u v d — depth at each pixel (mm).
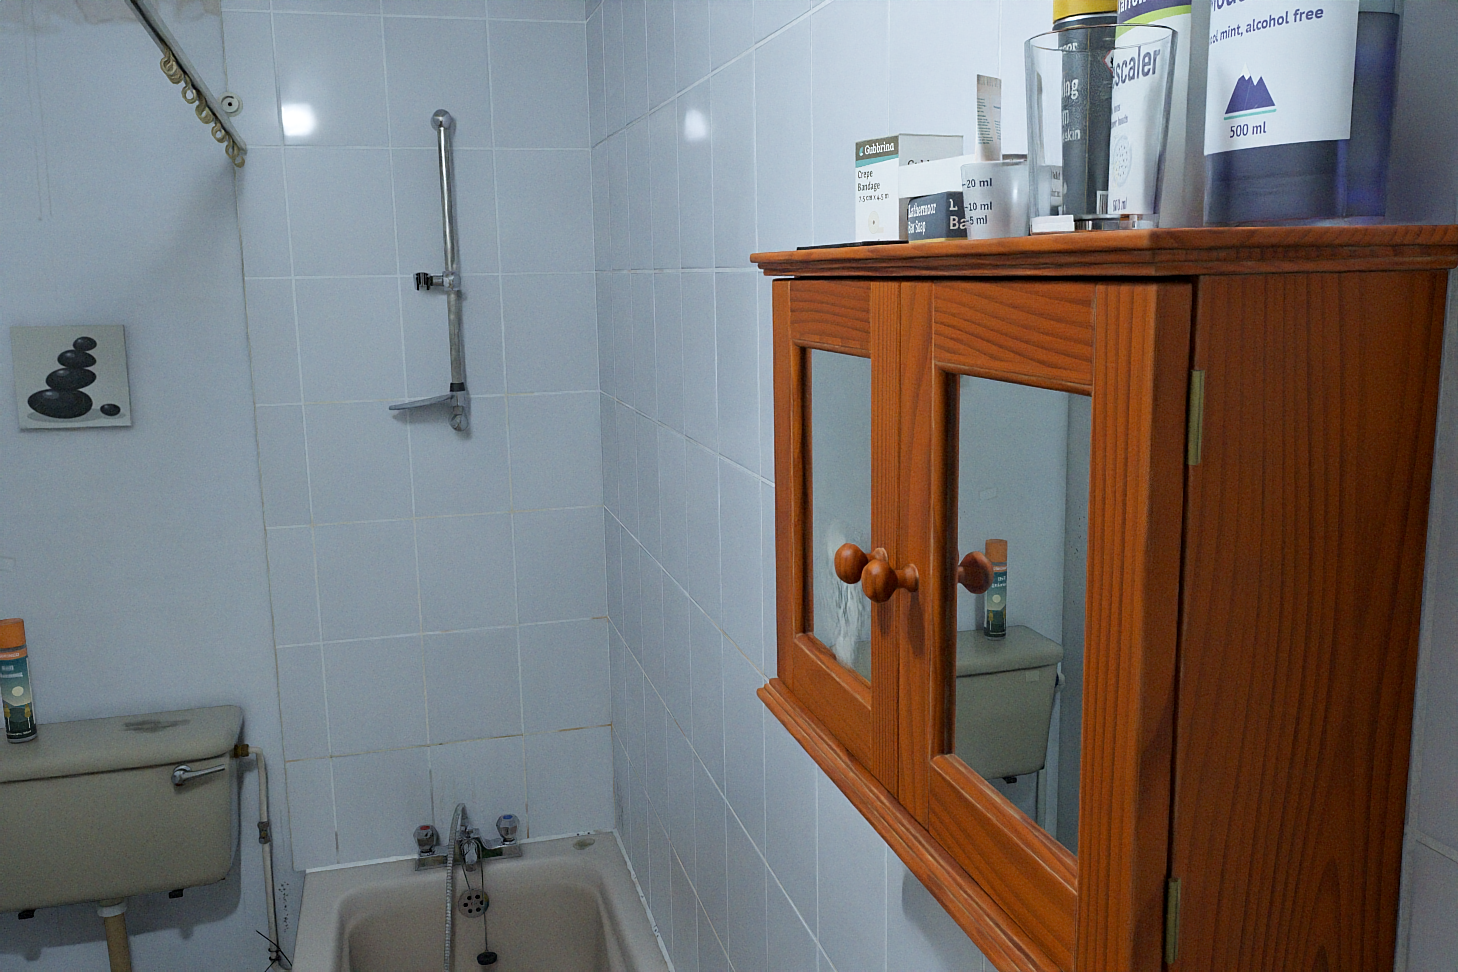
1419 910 566
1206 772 536
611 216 2466
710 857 1969
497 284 2651
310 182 2522
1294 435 520
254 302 2531
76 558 2529
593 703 2859
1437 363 533
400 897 2700
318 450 2610
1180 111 598
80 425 2469
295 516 2619
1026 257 572
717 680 1848
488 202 2619
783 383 972
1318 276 510
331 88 2504
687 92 1797
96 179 2428
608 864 2752
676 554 2073
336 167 2530
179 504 2564
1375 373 525
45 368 2440
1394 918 577
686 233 1858
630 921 2510
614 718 2836
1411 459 537
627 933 2469
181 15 2421
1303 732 546
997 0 892
